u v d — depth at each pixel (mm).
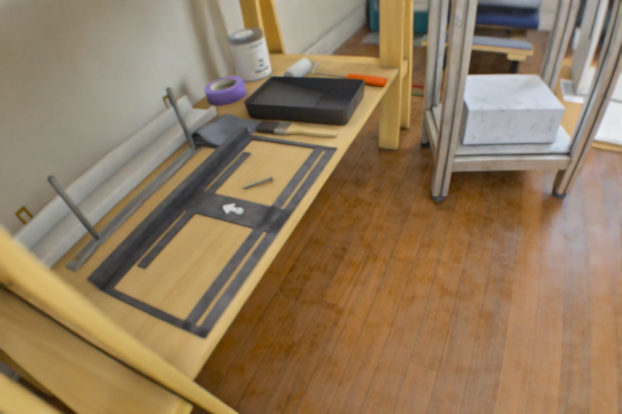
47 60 676
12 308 570
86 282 569
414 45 1793
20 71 630
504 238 873
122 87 866
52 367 484
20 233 608
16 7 570
